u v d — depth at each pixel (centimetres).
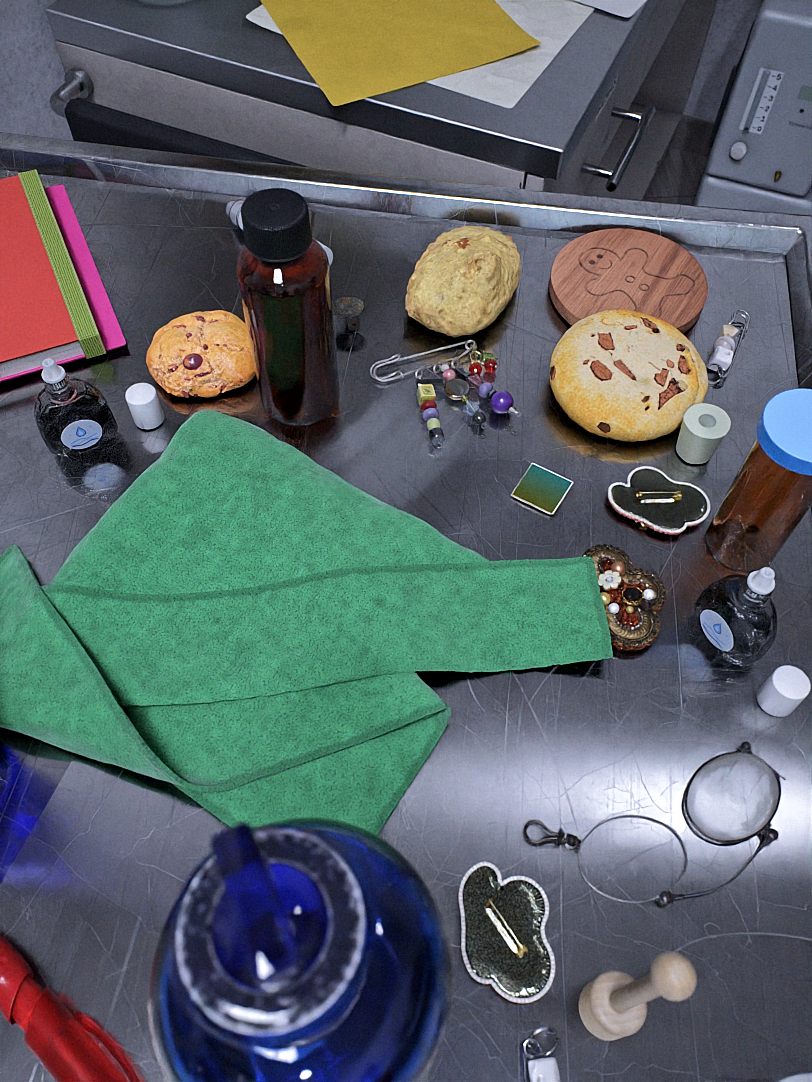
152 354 50.0
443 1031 21.4
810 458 36.6
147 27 87.7
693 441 46.7
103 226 58.6
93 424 46.6
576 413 48.5
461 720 40.3
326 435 49.2
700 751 39.7
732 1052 33.6
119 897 36.2
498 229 58.7
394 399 50.7
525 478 47.4
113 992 34.4
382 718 39.3
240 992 16.0
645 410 47.8
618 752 39.6
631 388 48.1
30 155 61.0
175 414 50.0
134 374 51.6
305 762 38.6
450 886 36.5
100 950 35.2
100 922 35.7
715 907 36.3
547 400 50.8
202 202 59.9
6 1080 32.9
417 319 52.7
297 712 39.7
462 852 37.2
